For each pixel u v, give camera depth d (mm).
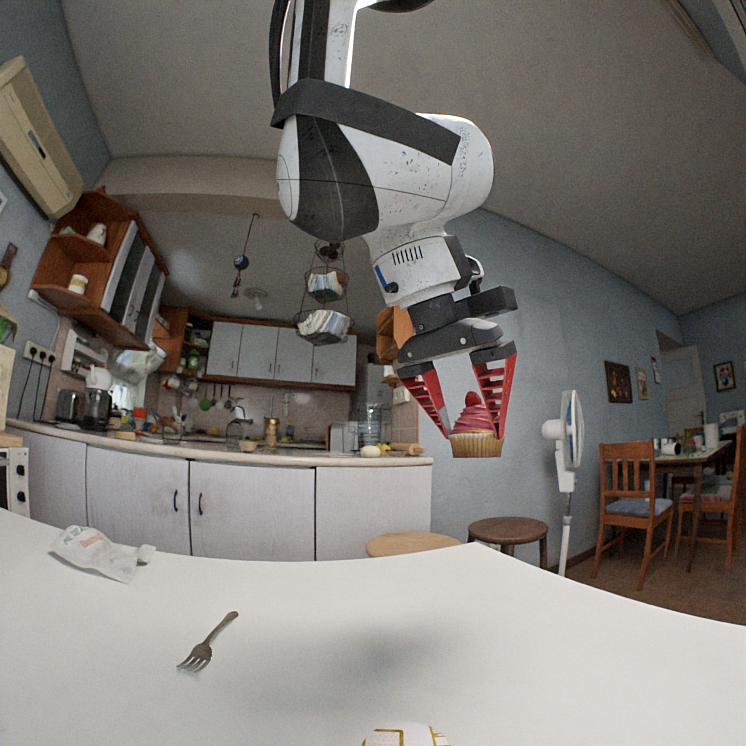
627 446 1317
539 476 1592
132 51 582
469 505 1416
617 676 139
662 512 1138
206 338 3092
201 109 1055
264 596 383
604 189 1470
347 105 139
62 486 727
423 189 186
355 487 1105
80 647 135
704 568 879
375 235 285
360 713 162
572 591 347
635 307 2486
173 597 314
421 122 156
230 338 3032
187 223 1574
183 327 2665
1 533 237
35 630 114
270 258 2073
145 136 1113
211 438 2526
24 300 798
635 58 549
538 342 1793
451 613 351
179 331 2644
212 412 3117
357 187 165
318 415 3490
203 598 336
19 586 159
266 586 418
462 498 1411
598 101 876
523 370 1699
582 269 2205
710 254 1676
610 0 337
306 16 98
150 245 1610
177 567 414
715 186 999
